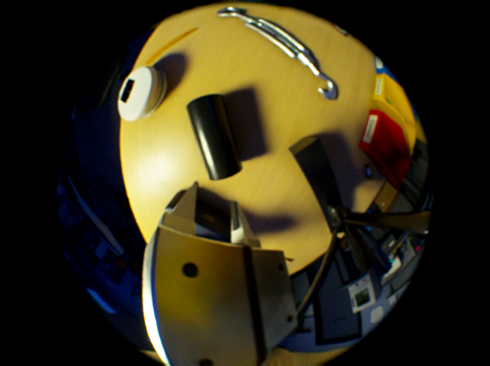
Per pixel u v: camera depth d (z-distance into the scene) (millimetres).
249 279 50
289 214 267
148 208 291
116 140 823
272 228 295
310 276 1964
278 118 162
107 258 1928
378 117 87
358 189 217
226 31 63
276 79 125
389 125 81
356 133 148
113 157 948
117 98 508
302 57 82
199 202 250
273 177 219
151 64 84
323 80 109
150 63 81
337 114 139
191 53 91
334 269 1563
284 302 55
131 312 1109
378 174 184
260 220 280
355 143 160
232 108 158
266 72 119
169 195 257
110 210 1674
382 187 795
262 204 254
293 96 138
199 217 223
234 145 156
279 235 310
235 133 180
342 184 214
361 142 151
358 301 519
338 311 831
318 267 1994
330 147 176
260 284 54
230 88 139
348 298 859
